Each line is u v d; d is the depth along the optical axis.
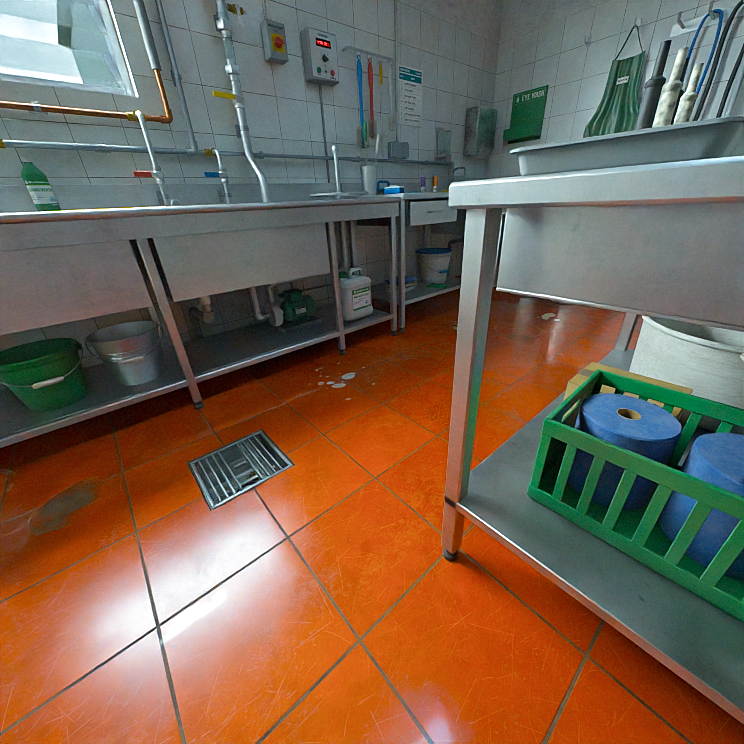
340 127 2.153
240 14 1.552
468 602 0.762
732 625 0.511
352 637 0.711
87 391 1.411
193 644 0.713
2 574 0.874
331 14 1.904
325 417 1.451
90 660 0.696
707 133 0.319
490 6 2.627
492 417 1.393
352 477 1.126
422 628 0.720
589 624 0.712
